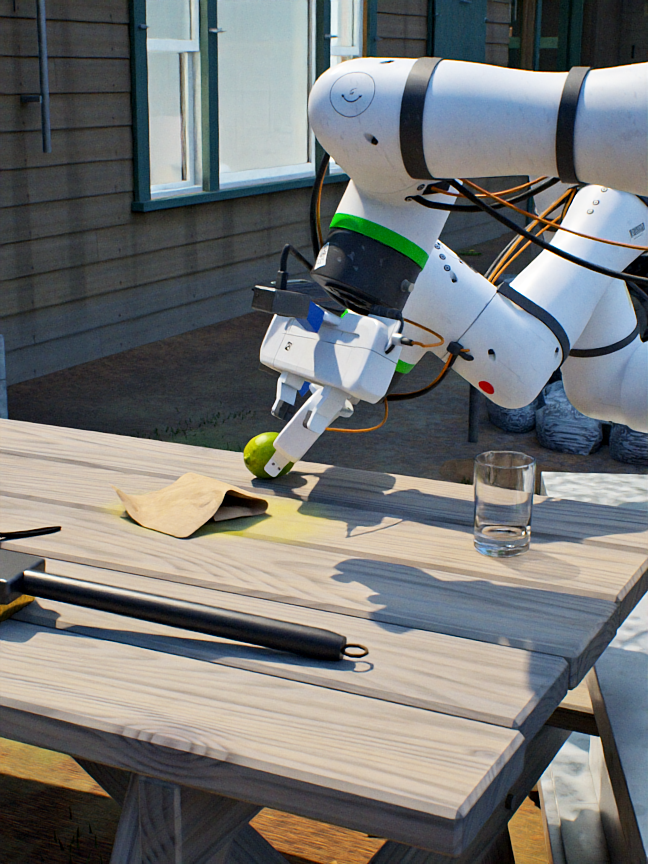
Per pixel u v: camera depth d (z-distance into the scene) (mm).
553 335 1595
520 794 1905
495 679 1156
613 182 1189
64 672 1164
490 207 1319
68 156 5719
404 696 1125
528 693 1131
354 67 1259
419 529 1529
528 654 1206
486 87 1208
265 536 1506
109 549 1458
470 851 1733
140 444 1866
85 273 5925
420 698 1120
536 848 2279
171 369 5859
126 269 6192
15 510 1584
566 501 1632
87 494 1647
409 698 1123
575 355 2064
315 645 1179
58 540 1485
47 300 5705
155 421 4998
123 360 6032
